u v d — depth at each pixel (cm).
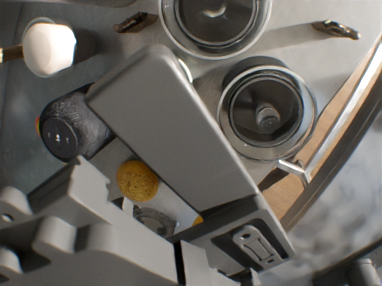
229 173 6.3
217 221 6.9
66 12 28.8
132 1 26.1
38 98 36.0
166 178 6.1
